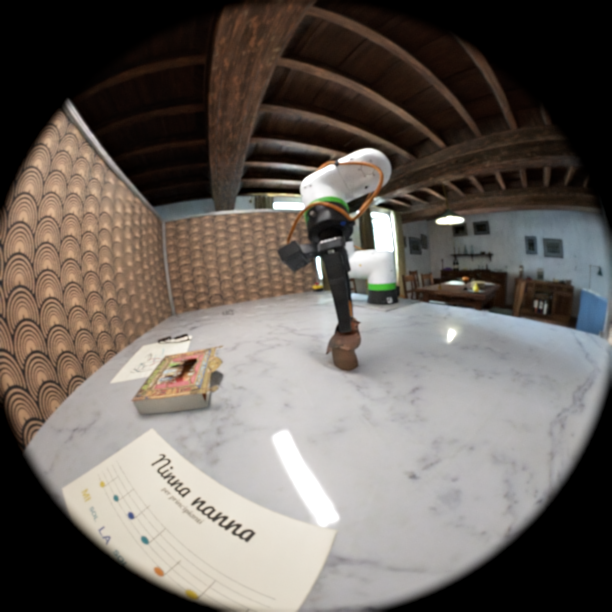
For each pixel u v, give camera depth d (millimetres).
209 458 136
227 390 270
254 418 205
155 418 182
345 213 314
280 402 237
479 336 313
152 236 860
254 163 1538
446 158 1076
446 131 819
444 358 273
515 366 167
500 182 1160
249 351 431
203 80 362
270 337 521
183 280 1190
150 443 134
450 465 89
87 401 163
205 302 1287
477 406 141
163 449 131
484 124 462
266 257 1437
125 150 646
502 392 138
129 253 581
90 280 312
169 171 1337
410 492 81
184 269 1181
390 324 512
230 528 61
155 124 603
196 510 71
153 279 874
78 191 176
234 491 101
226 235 1275
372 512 73
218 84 334
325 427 183
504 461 56
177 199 1962
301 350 412
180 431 168
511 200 1261
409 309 651
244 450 152
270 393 260
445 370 238
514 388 130
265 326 642
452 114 574
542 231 1332
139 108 352
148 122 542
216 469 123
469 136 696
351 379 275
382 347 372
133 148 680
